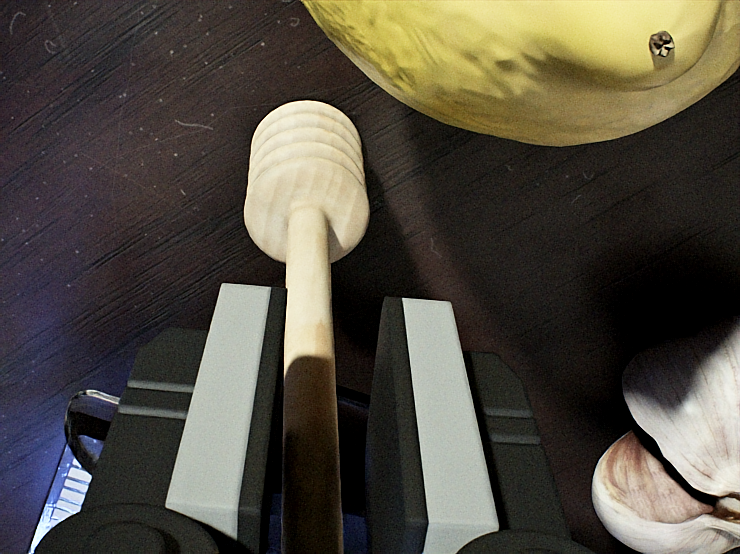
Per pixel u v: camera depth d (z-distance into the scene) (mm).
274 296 90
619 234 184
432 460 69
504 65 81
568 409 210
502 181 175
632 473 195
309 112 161
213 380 76
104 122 163
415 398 76
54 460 210
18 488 215
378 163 172
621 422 214
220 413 72
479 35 79
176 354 86
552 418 212
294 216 144
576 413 211
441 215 179
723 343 177
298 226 140
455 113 94
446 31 81
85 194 171
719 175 177
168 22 154
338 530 92
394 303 91
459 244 183
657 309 195
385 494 77
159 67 158
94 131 164
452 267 186
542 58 77
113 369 196
